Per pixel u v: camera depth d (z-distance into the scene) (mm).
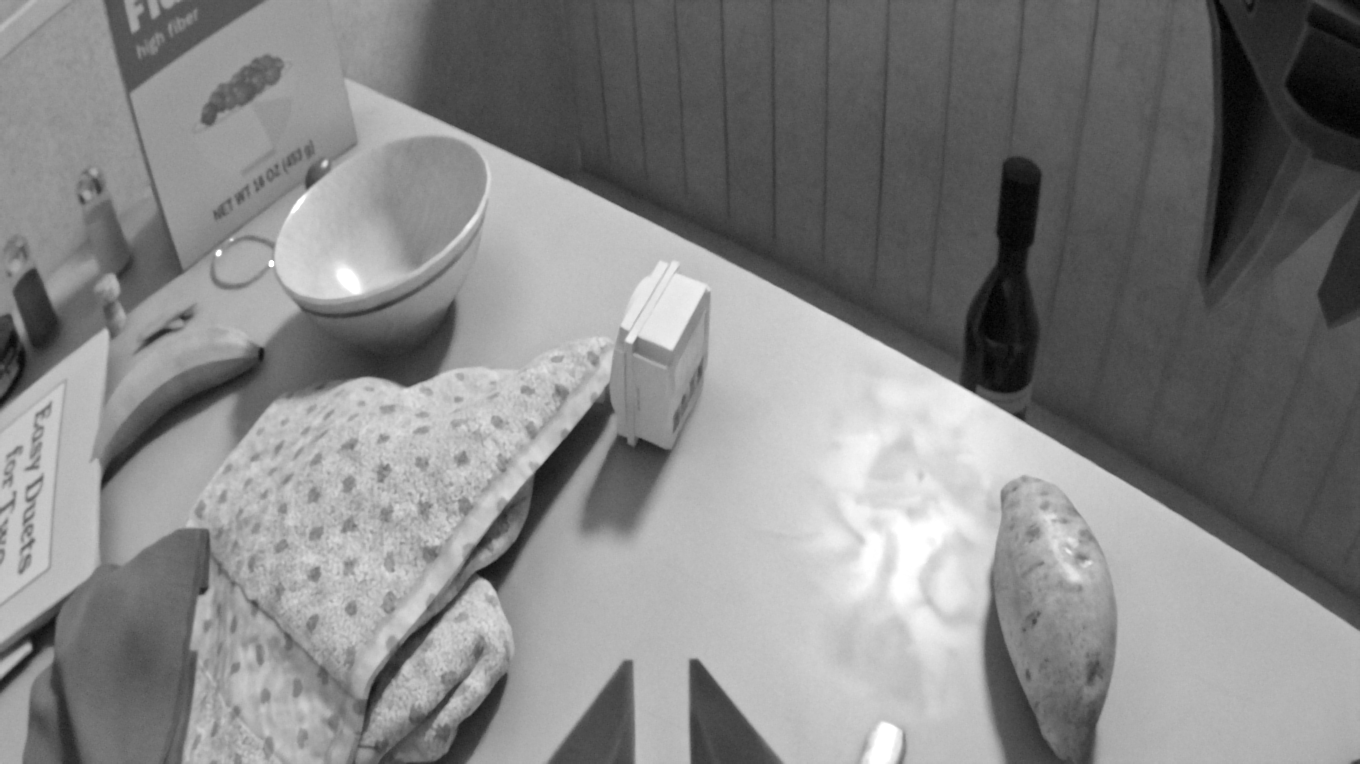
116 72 640
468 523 352
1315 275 555
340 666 301
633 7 1025
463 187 521
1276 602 316
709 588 369
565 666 348
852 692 329
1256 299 614
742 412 438
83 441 434
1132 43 614
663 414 405
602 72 1122
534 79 1148
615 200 1185
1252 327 629
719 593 367
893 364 452
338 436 371
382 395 413
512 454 379
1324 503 621
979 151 784
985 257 836
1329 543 629
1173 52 587
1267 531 691
